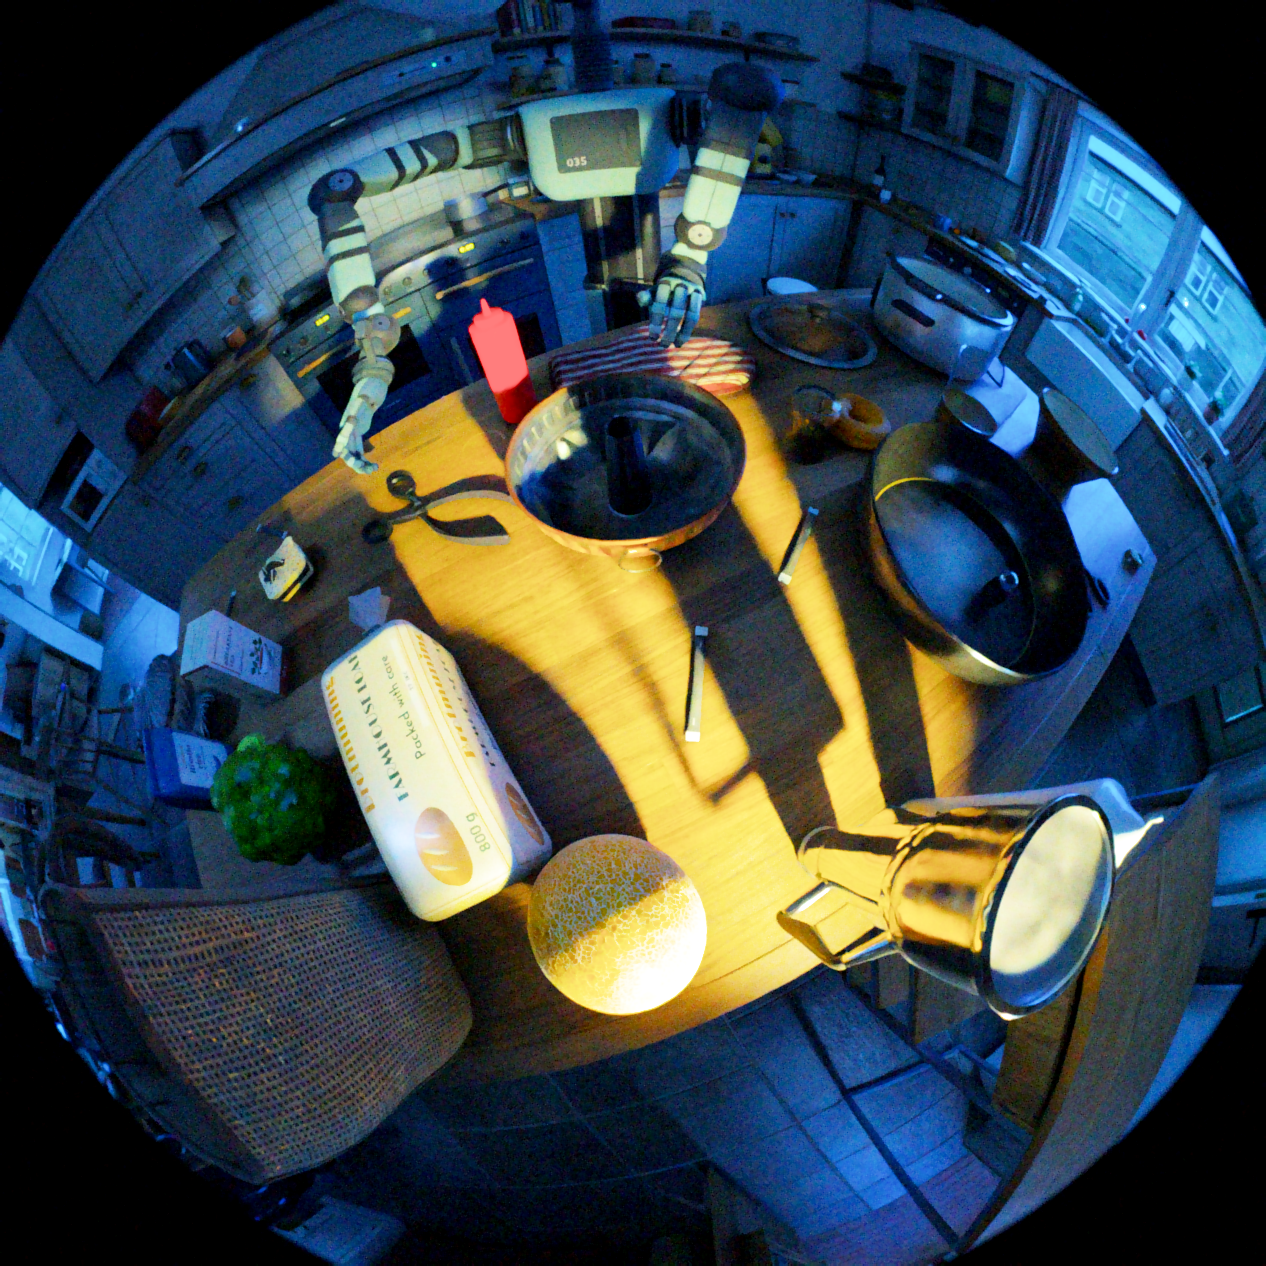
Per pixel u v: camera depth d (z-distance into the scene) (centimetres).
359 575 47.7
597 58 21.7
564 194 47.8
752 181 115.5
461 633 43.8
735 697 39.7
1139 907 17.8
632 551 35.7
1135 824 9.5
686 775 37.5
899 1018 85.7
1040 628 37.9
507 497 48.4
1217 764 73.1
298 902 19.0
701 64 69.4
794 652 40.9
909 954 12.8
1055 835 9.3
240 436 112.3
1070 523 44.9
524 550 46.9
